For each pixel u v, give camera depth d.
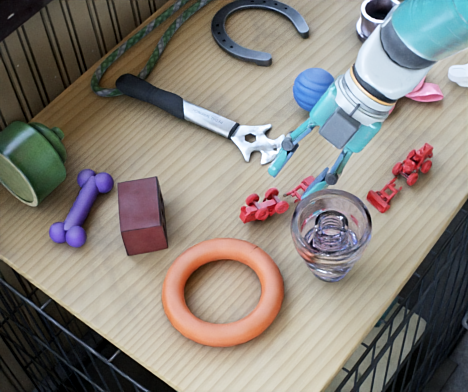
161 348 0.938
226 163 1.087
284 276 0.981
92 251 1.022
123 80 1.143
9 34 1.095
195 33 1.237
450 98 1.126
